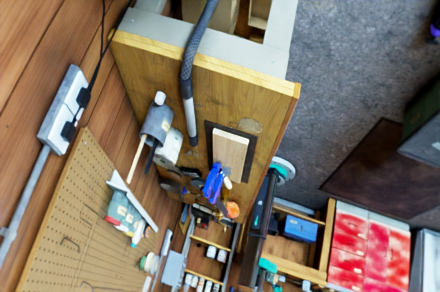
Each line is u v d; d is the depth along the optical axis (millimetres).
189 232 3830
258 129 1056
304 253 4092
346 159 2872
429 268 3313
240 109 991
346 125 2449
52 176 794
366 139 2494
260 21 1539
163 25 932
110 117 1074
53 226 801
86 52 826
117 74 1050
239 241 4105
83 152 887
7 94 572
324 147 2847
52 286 852
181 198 2197
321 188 3609
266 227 3158
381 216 3677
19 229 694
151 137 1176
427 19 1449
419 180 2708
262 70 875
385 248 3500
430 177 2601
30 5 575
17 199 666
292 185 3842
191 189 1945
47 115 705
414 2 1406
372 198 3365
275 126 1003
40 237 766
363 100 2135
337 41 1799
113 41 912
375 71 1873
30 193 683
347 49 1819
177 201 2770
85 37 801
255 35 1636
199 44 906
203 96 1002
